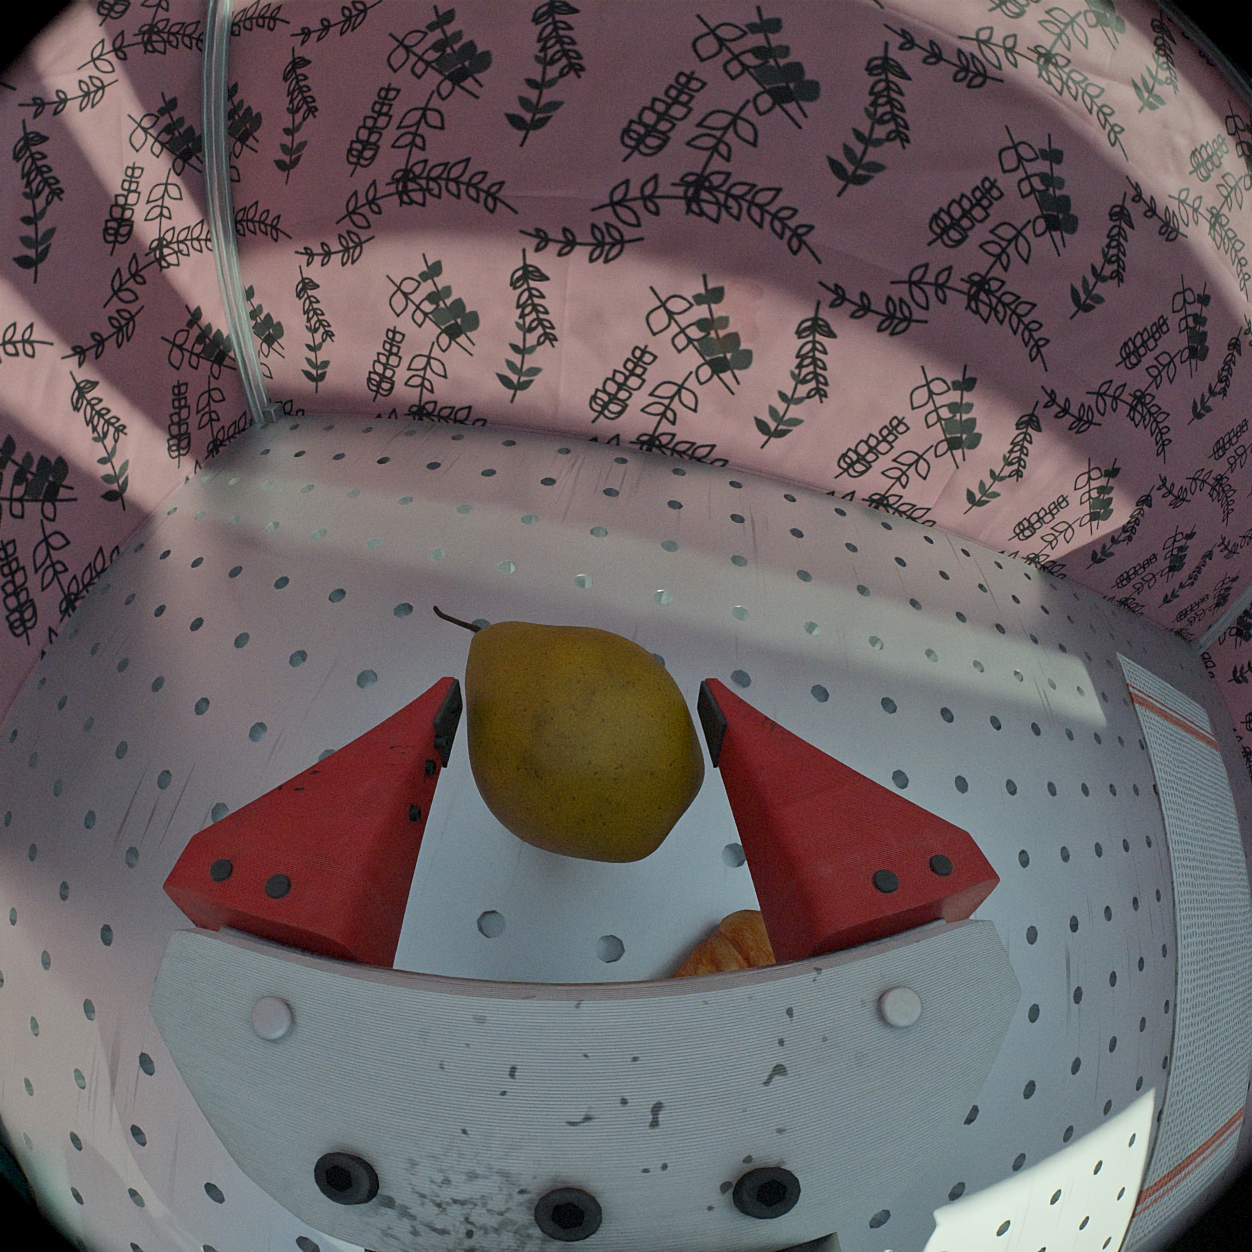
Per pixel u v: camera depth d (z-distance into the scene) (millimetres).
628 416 388
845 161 193
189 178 163
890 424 343
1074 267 181
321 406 405
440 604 273
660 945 171
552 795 103
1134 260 144
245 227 242
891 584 341
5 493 124
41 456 151
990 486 358
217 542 283
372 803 73
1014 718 269
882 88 139
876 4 82
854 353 306
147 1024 86
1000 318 242
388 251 281
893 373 309
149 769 169
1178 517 287
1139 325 182
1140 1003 113
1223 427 186
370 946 55
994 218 184
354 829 66
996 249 202
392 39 129
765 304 293
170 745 182
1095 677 311
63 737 157
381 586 276
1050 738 260
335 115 176
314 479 341
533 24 134
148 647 215
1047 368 255
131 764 167
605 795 103
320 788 73
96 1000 78
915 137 161
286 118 165
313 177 218
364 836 65
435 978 51
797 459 391
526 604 281
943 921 58
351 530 305
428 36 133
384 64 147
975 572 376
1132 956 140
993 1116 97
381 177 228
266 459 357
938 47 94
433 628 261
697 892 188
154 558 263
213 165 170
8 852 93
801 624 299
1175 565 331
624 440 407
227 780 181
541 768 103
